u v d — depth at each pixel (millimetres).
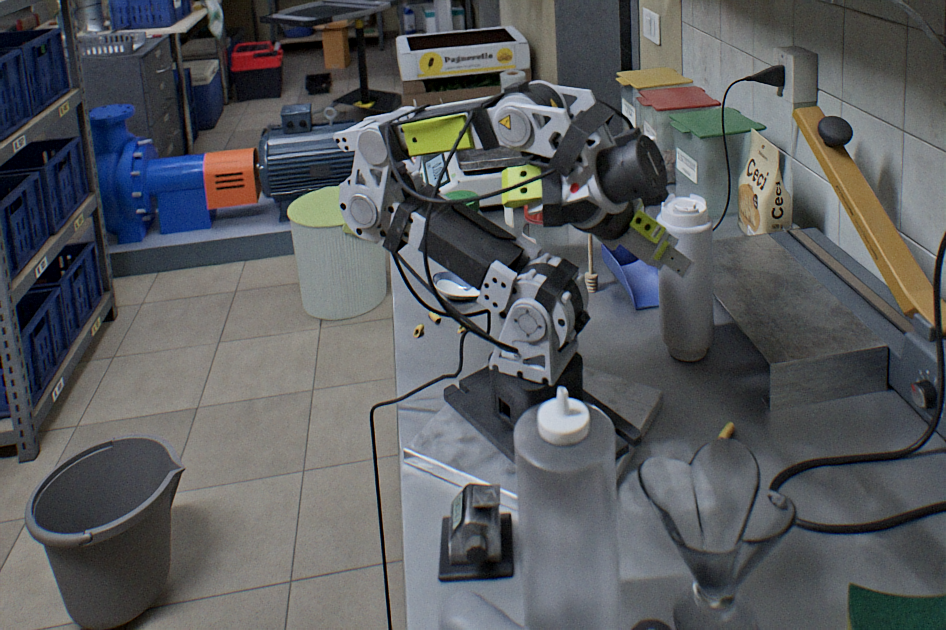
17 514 1986
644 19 2149
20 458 2159
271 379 2467
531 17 3851
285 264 3188
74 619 1634
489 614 647
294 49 7054
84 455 1777
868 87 1179
